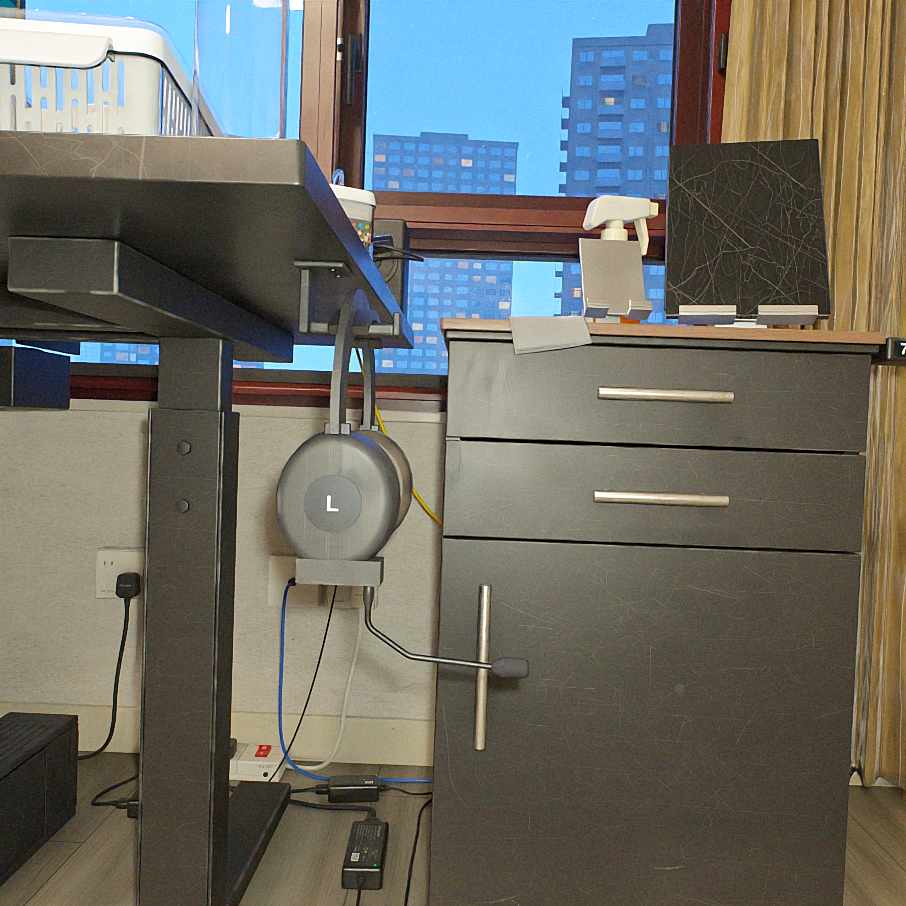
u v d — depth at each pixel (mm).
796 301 815
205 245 551
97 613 1348
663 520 766
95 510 1343
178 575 790
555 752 774
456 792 777
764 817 772
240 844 988
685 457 763
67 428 1340
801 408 760
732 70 1226
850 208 1215
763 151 905
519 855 778
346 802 1191
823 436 760
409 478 660
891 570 1265
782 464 762
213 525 788
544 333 737
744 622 767
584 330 740
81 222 499
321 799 1201
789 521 763
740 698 769
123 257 548
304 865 1019
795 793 771
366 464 519
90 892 944
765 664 768
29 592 1350
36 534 1347
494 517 769
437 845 779
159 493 788
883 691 1271
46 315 737
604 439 764
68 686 1353
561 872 777
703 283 846
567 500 767
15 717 1103
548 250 1396
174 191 425
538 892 778
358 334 559
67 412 1340
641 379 762
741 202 881
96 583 1314
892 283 1211
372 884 966
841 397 759
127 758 1321
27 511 1346
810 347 753
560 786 775
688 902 776
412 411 1310
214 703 793
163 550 790
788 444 761
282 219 474
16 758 973
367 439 535
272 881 980
